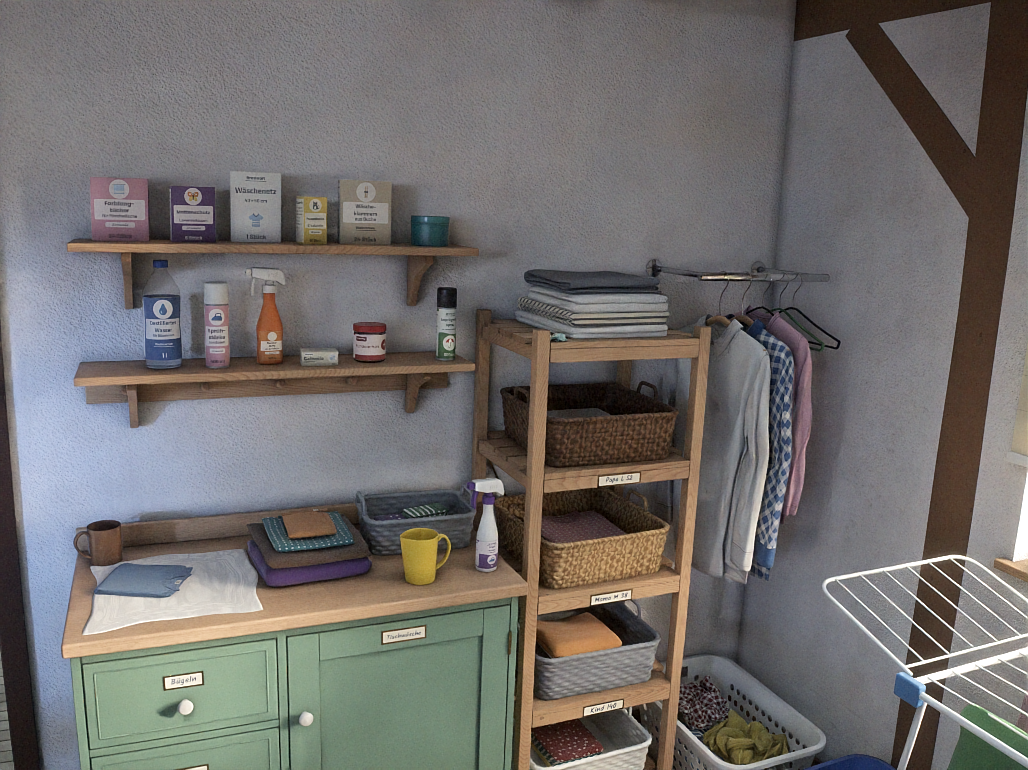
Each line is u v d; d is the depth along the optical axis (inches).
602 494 106.03
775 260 112.35
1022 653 69.58
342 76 87.02
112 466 85.43
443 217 87.82
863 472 99.54
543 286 90.65
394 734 81.17
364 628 77.60
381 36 87.75
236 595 76.82
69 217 79.76
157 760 72.37
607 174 100.62
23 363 80.52
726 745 102.41
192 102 82.04
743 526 92.99
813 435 107.08
